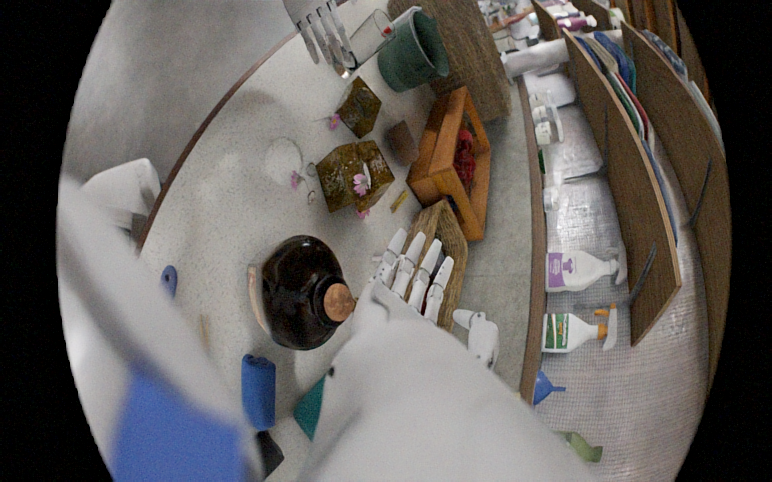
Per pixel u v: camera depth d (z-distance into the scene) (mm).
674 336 158
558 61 713
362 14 495
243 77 272
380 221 508
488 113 734
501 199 679
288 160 347
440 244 244
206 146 233
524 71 860
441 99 715
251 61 953
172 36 488
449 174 507
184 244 208
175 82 588
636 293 278
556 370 425
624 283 358
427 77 504
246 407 221
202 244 231
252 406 224
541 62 767
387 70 521
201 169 229
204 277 230
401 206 567
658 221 171
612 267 361
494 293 554
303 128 369
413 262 230
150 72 429
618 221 427
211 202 244
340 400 62
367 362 65
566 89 790
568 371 399
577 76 602
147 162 362
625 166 317
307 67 372
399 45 460
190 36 594
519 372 412
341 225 427
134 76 334
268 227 317
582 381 357
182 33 542
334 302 168
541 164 661
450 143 535
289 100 345
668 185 268
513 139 760
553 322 428
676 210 228
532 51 769
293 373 325
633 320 284
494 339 138
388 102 555
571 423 326
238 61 886
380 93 533
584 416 308
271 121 320
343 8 442
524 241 557
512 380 414
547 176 708
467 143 681
